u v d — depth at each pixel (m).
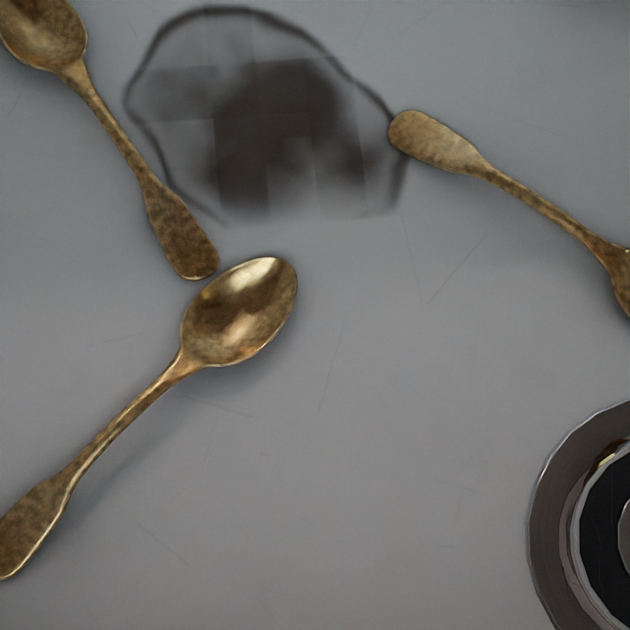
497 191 0.527
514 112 0.540
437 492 0.484
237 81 0.543
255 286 0.508
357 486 0.485
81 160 0.529
